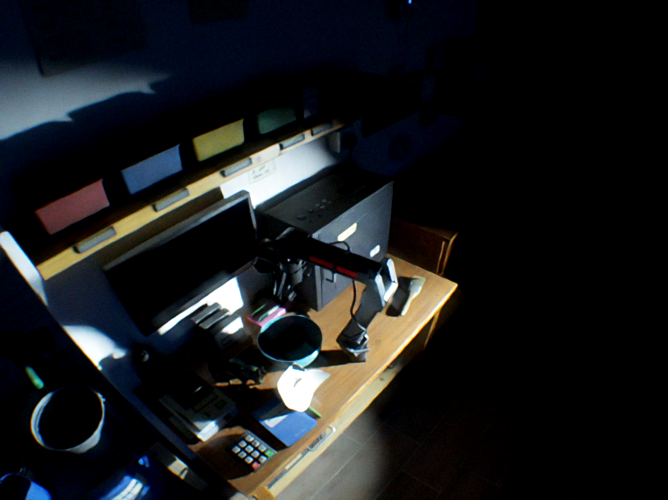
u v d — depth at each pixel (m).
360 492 1.484
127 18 0.657
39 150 0.660
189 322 1.210
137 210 0.673
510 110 3.564
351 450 1.643
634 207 2.800
